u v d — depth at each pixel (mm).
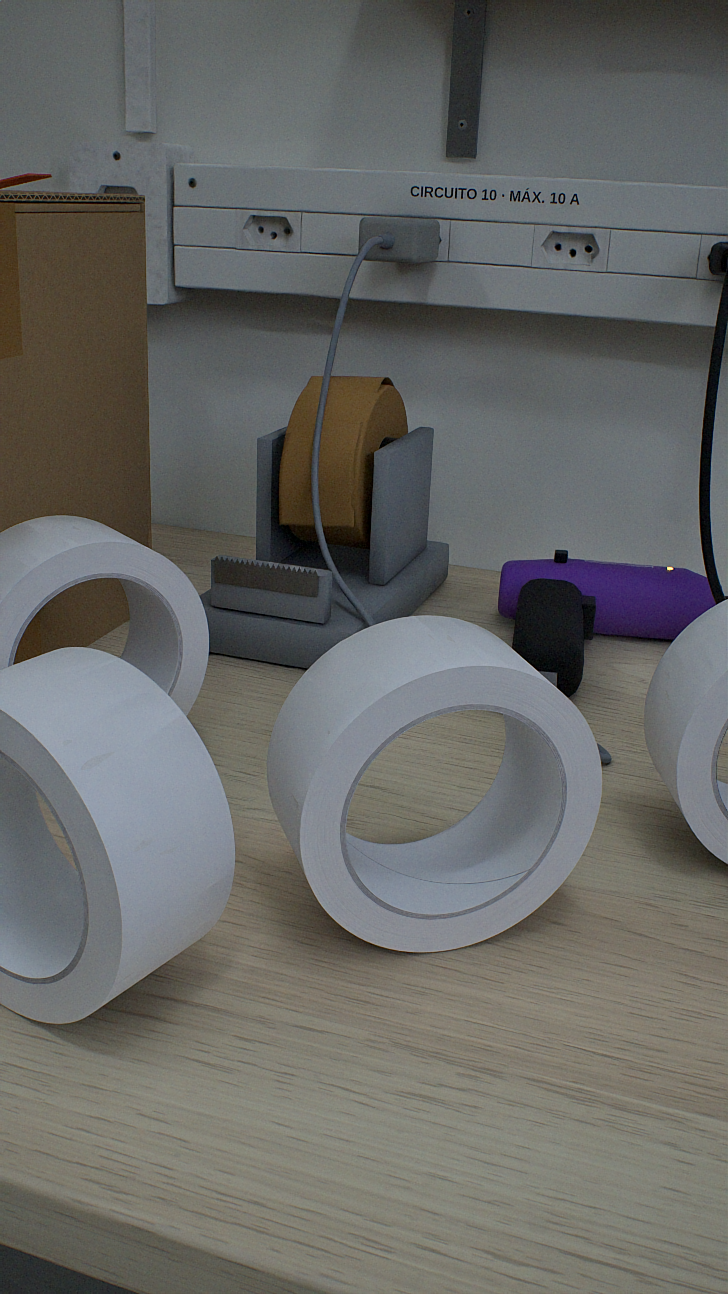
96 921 331
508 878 413
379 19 745
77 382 614
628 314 718
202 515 905
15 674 351
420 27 738
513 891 411
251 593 641
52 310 581
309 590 627
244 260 785
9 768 399
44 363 582
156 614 530
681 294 704
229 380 861
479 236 731
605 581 699
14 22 823
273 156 796
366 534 710
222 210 779
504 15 720
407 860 437
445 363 805
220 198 777
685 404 763
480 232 730
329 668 399
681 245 695
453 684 373
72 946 376
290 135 788
